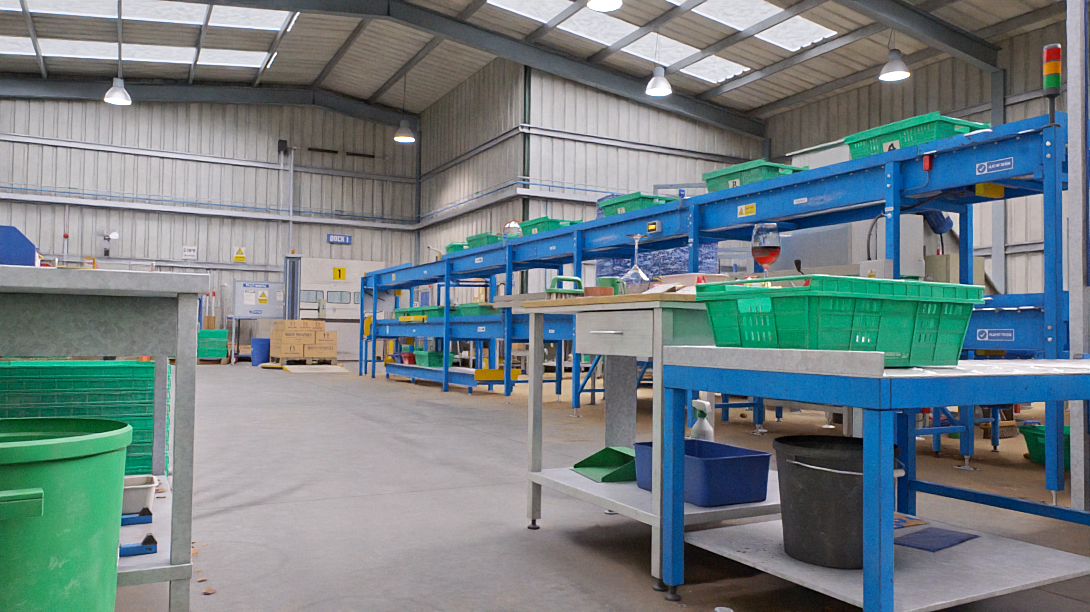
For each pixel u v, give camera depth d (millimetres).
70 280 1538
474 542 2598
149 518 1974
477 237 8852
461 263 9185
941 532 2132
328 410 6935
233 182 18155
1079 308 3104
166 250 17442
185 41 15316
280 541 2579
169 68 16820
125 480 2183
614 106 15928
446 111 18497
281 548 2496
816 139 16382
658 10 13287
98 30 14395
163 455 2637
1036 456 4452
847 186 4301
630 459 2867
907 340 1869
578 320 2529
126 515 2058
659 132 16450
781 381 1716
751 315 1873
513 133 15243
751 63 14940
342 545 2541
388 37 15689
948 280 5389
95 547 1226
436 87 18250
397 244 19929
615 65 15811
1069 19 3166
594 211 15682
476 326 8748
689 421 5308
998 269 12833
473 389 9817
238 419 6135
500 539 2640
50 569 1156
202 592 2067
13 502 1087
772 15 13068
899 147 4087
